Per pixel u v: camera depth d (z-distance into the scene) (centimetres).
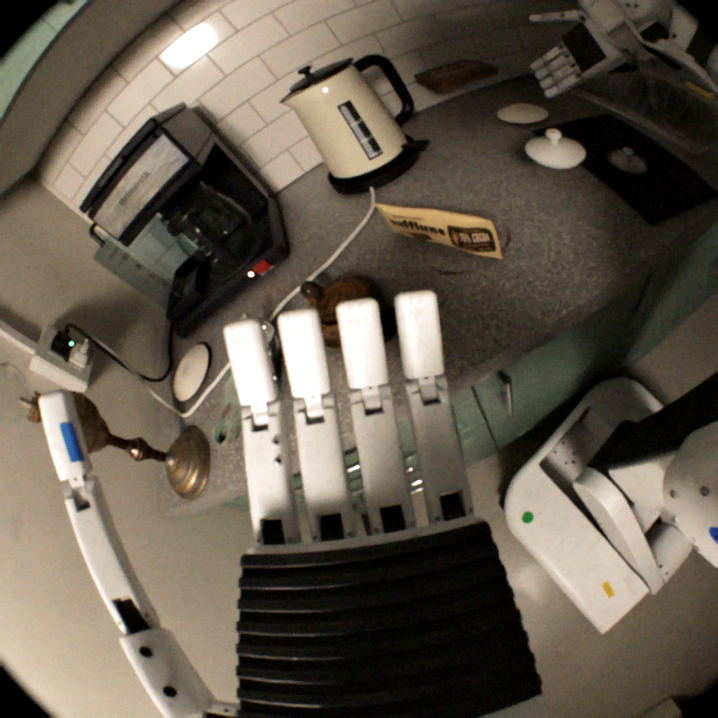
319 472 9.9
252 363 10.3
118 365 49.0
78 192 42.1
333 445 10.3
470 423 56.2
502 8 32.6
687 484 11.0
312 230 51.0
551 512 59.7
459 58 46.1
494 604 5.8
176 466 37.4
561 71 24.6
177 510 39.0
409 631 5.6
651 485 25.8
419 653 5.1
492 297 31.0
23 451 22.9
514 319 29.0
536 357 44.7
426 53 44.6
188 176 32.4
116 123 35.6
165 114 27.0
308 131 41.9
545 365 48.9
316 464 10.0
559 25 34.1
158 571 34.9
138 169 28.0
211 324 53.4
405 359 10.8
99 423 27.3
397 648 5.2
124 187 28.9
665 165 24.7
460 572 6.8
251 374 10.3
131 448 32.1
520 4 30.6
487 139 42.9
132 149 25.5
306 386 10.6
